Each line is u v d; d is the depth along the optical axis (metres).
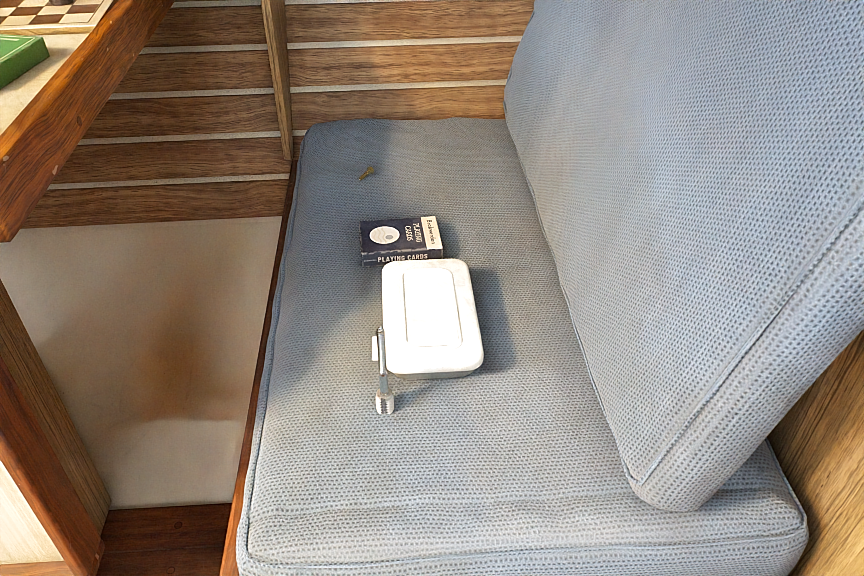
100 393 1.132
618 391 0.550
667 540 0.538
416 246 0.774
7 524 0.587
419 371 0.623
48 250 1.160
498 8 1.178
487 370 0.656
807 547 0.590
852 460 0.527
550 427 0.603
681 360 0.479
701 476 0.484
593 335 0.607
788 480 0.615
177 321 1.157
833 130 0.378
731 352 0.439
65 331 1.143
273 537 0.532
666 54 0.563
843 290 0.382
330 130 1.029
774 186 0.413
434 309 0.674
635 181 0.574
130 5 0.720
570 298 0.673
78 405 1.128
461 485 0.560
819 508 0.571
